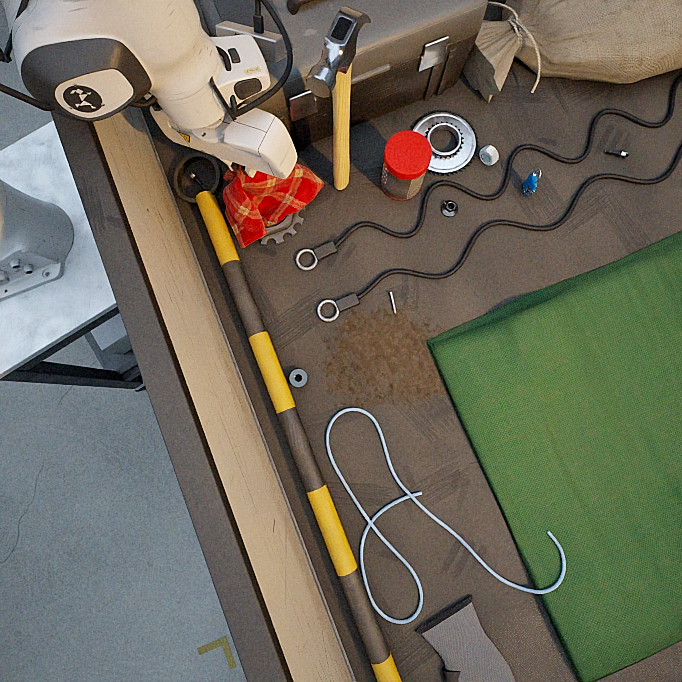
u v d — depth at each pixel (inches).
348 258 30.33
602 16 27.86
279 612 18.73
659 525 27.31
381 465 28.42
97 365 55.15
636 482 28.06
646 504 27.76
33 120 59.78
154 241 22.55
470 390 28.48
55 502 52.91
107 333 42.89
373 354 29.41
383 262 30.27
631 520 27.53
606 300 29.64
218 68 18.57
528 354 28.05
